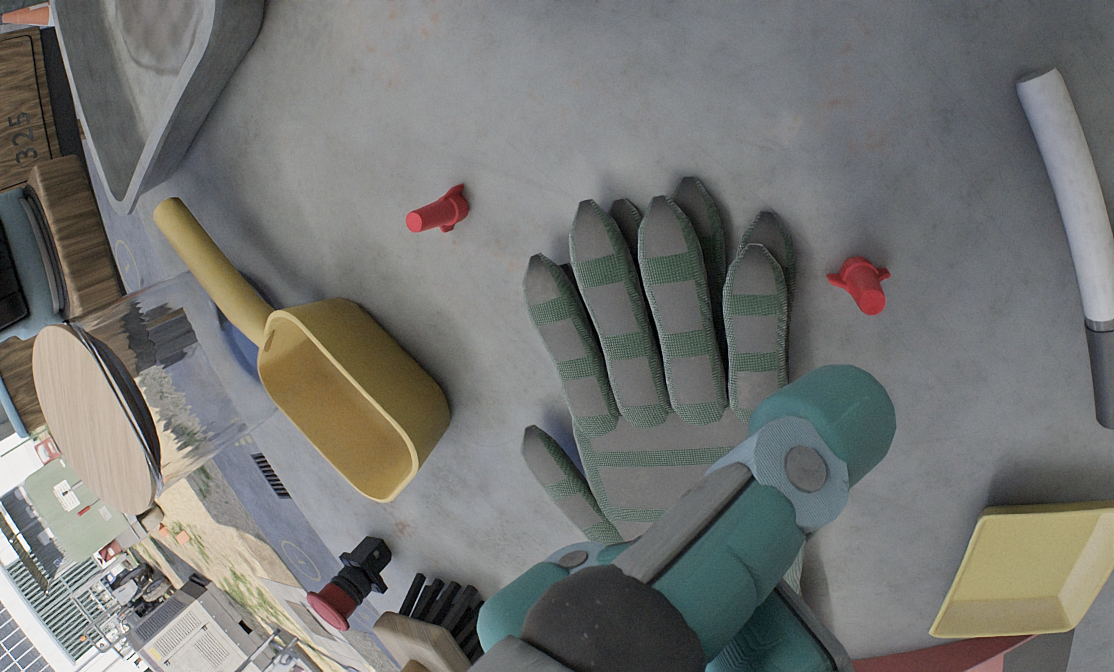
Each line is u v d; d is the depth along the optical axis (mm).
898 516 180
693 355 171
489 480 272
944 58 114
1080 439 131
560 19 160
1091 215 97
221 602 4558
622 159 173
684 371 174
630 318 176
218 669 4184
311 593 301
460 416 260
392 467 269
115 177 270
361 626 2787
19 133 350
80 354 195
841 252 153
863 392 69
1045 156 104
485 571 316
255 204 266
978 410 149
